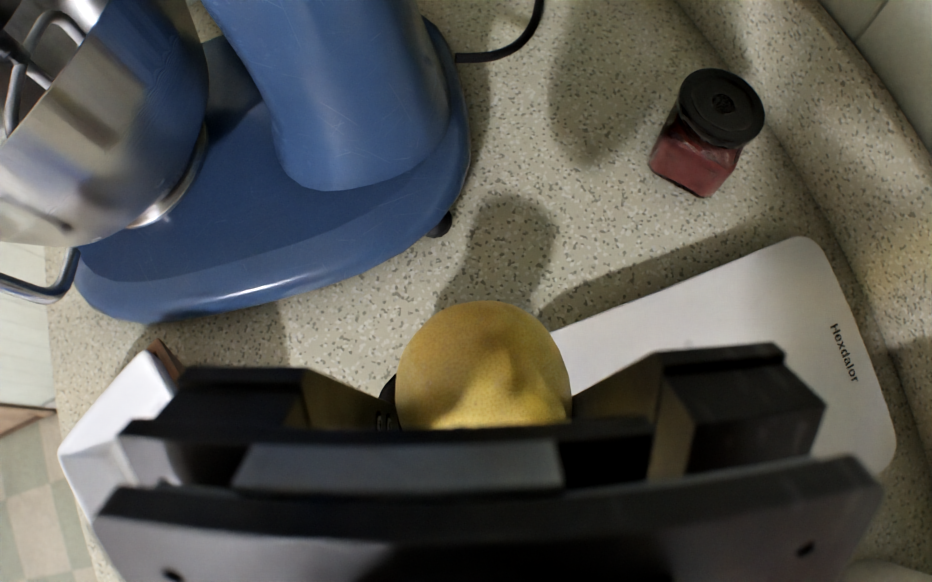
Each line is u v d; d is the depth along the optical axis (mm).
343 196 293
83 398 313
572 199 319
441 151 297
